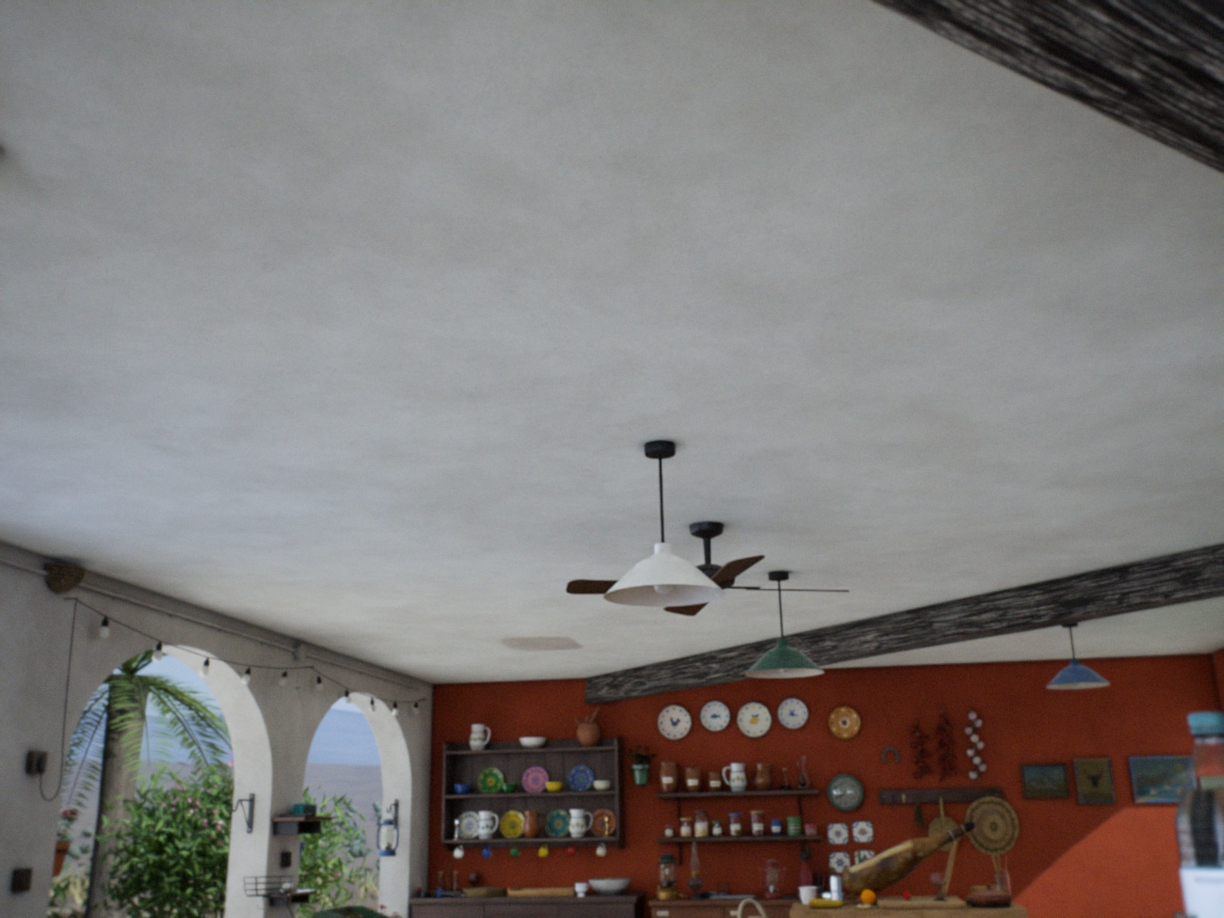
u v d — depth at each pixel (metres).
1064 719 8.116
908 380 2.913
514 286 2.362
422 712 8.719
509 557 4.767
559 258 2.248
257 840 6.232
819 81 1.723
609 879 8.150
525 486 3.766
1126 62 1.377
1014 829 7.953
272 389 2.892
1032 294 2.443
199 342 2.604
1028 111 1.806
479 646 7.140
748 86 1.731
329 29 1.590
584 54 1.652
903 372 2.860
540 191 2.008
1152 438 3.403
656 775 8.498
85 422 3.099
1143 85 1.421
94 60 1.645
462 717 8.876
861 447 3.434
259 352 2.665
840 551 4.773
